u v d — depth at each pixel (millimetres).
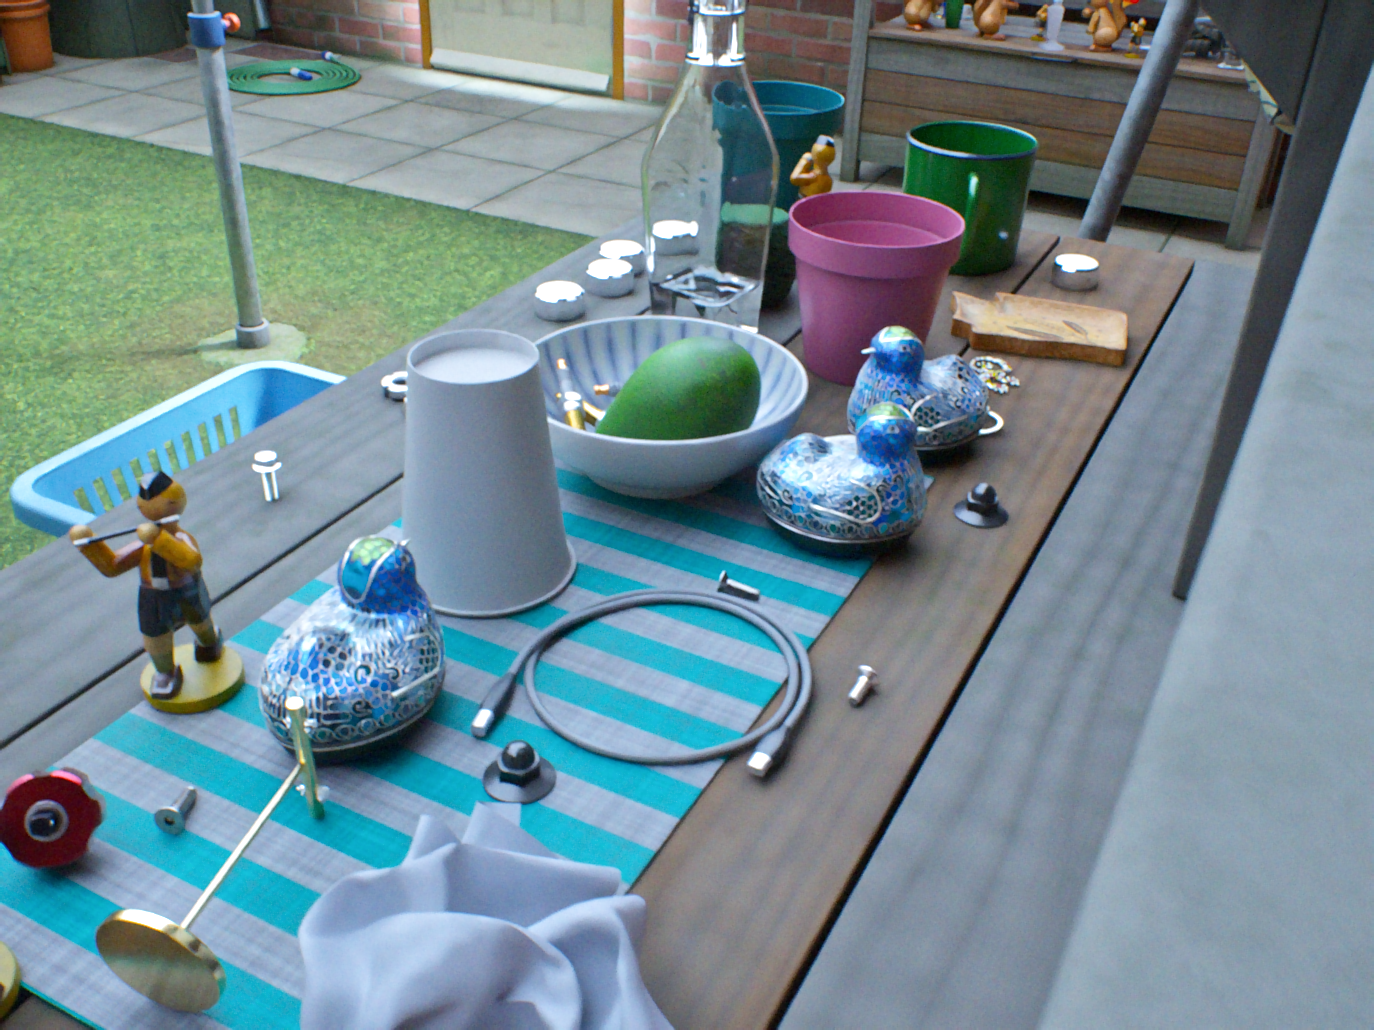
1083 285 1006
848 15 4352
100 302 3109
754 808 518
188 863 483
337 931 410
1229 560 181
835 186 4045
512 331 912
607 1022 400
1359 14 506
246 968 444
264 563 658
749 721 561
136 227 3560
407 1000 374
